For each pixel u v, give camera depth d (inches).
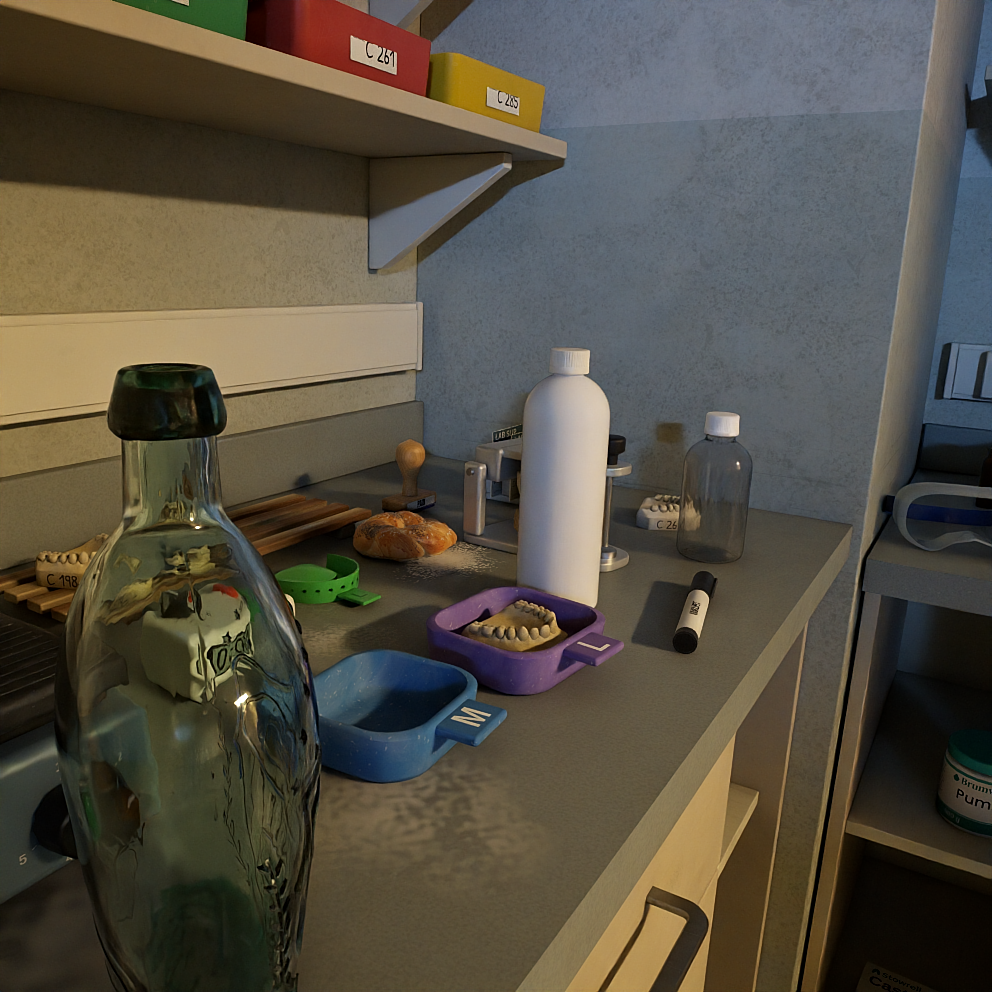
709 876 25.10
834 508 36.99
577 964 14.40
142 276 31.54
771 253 36.24
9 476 28.10
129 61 22.16
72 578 24.34
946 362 54.31
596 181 39.59
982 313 52.73
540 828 15.89
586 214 40.17
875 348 34.88
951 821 41.92
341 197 39.91
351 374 40.91
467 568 29.65
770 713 39.40
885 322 34.49
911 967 52.44
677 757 18.39
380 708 19.57
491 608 24.48
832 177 34.43
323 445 40.42
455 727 17.19
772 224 35.99
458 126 31.57
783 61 34.49
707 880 24.95
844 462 36.40
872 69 32.91
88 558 24.50
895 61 32.46
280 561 29.73
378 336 42.00
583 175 39.86
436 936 13.20
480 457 32.00
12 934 12.88
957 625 56.54
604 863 14.98
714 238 37.35
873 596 38.52
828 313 35.55
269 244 36.59
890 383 36.22
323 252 39.48
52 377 27.91
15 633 15.00
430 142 35.24
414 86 30.55
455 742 18.32
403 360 44.04
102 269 30.11
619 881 15.69
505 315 43.47
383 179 40.79
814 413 36.64
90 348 28.92
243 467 36.30
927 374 52.96
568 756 18.30
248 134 34.42
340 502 37.38
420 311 44.58
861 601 40.02
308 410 40.31
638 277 39.48
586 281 40.84
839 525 36.33
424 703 19.81
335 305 39.30
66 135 28.18
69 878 14.13
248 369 35.15
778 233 35.93
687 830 21.78
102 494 30.66
